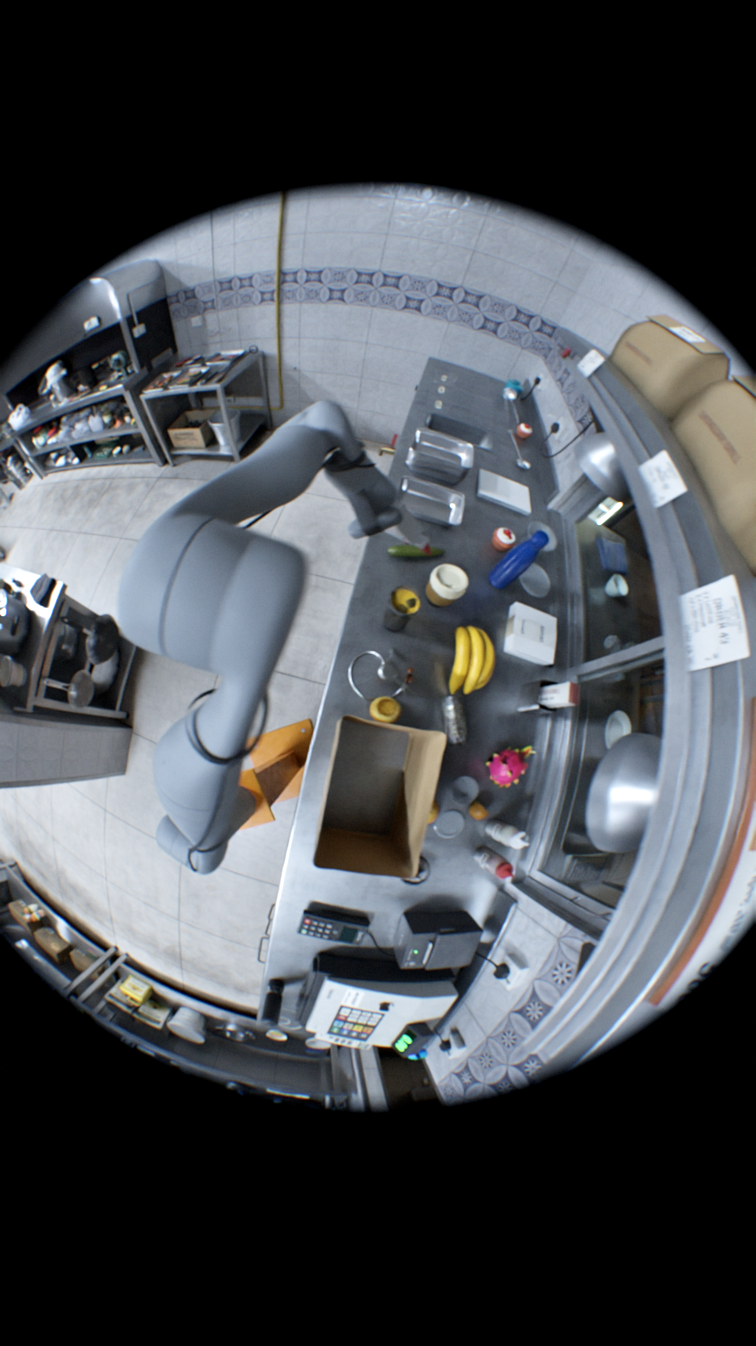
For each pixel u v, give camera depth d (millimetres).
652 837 143
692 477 181
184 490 1868
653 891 116
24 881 751
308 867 647
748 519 130
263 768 856
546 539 656
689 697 166
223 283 705
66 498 1738
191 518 148
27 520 1619
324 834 629
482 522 964
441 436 917
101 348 857
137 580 127
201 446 1780
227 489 198
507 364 1221
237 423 1696
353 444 365
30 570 1526
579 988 96
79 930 805
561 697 676
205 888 1259
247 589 146
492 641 858
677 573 197
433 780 519
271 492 241
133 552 129
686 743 149
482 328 1017
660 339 138
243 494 215
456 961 490
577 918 402
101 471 1848
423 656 821
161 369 1215
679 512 190
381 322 1122
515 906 576
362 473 409
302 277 770
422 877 624
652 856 133
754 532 134
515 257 419
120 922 1000
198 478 1907
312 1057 641
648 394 244
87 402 1006
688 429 183
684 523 184
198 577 137
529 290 625
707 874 75
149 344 919
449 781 747
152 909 1121
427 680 806
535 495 1048
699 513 160
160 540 132
